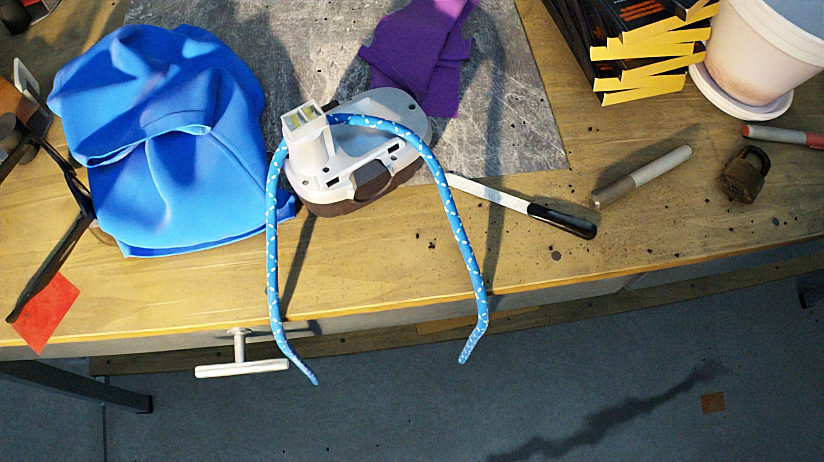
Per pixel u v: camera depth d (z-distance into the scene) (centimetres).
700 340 125.5
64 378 83.2
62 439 113.5
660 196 49.8
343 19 58.5
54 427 114.6
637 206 49.3
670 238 48.0
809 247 60.3
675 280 62.1
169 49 54.1
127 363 99.1
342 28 57.9
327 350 101.2
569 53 56.9
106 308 44.8
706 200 49.4
